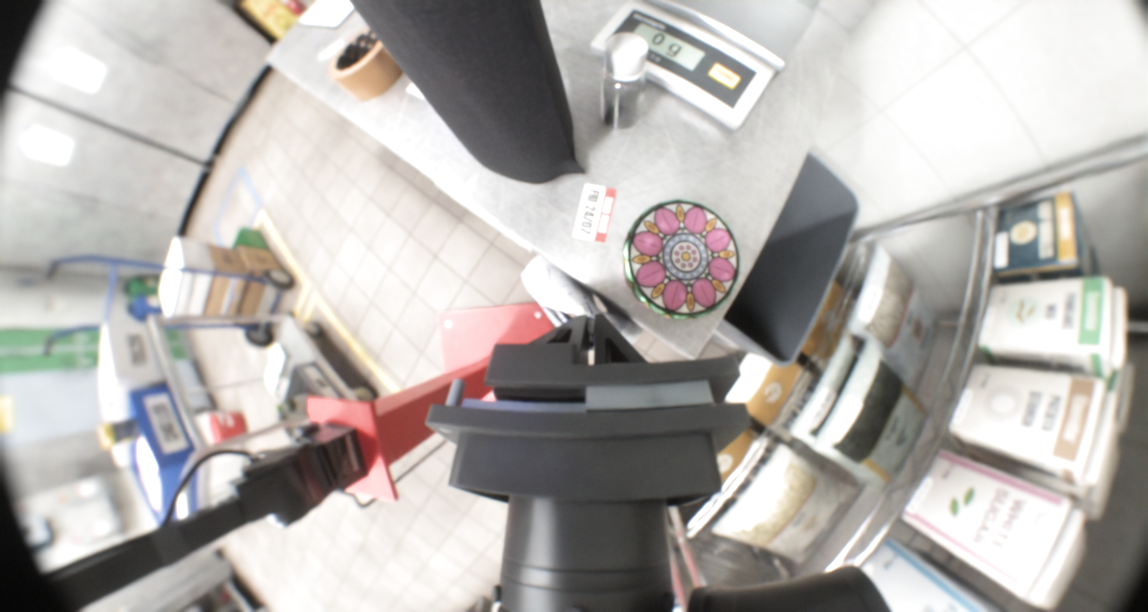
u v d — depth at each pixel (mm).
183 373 966
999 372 164
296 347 958
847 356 513
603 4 260
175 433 264
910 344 477
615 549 56
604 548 56
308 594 995
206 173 1324
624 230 236
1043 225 138
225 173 1298
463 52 94
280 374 929
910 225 435
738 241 233
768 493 483
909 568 141
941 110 246
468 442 76
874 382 413
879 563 178
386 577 1028
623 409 82
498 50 100
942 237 416
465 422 77
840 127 451
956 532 121
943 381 241
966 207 287
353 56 232
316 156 1242
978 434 158
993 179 232
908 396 394
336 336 1149
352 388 1126
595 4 260
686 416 75
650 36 220
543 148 188
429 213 1180
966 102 199
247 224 1234
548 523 62
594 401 84
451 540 1055
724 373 84
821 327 781
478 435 78
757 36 193
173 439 251
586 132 244
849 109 400
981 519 104
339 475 269
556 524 61
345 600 1000
